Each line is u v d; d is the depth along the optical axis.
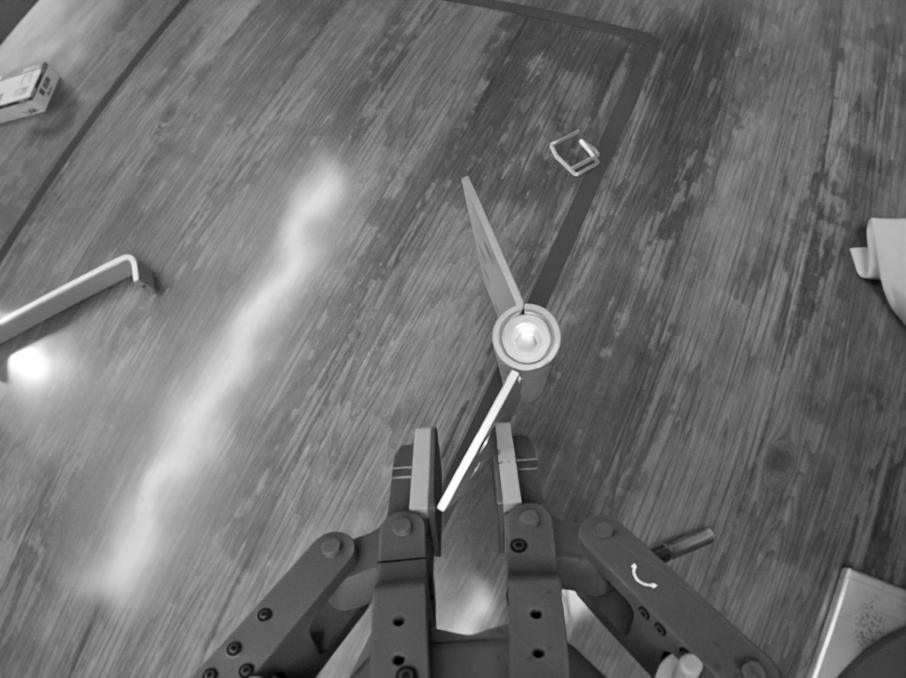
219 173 0.471
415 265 0.415
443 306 0.402
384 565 0.131
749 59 0.440
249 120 0.486
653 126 0.429
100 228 0.472
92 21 0.586
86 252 0.466
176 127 0.498
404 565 0.130
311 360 0.402
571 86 0.451
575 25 0.474
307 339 0.408
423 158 0.446
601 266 0.396
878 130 0.403
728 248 0.387
